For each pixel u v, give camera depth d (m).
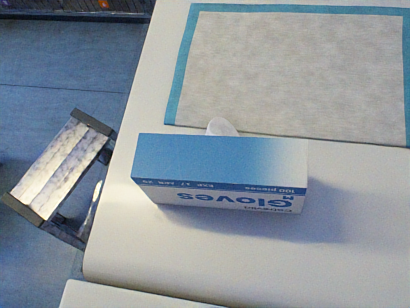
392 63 0.680
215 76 0.728
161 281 0.603
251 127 0.676
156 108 0.726
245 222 0.614
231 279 0.583
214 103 0.705
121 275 0.617
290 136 0.660
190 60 0.748
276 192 0.526
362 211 0.594
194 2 0.819
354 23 0.727
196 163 0.534
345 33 0.723
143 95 0.742
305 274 0.569
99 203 0.665
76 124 1.523
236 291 0.579
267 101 0.690
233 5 0.789
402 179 0.604
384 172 0.613
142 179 0.543
